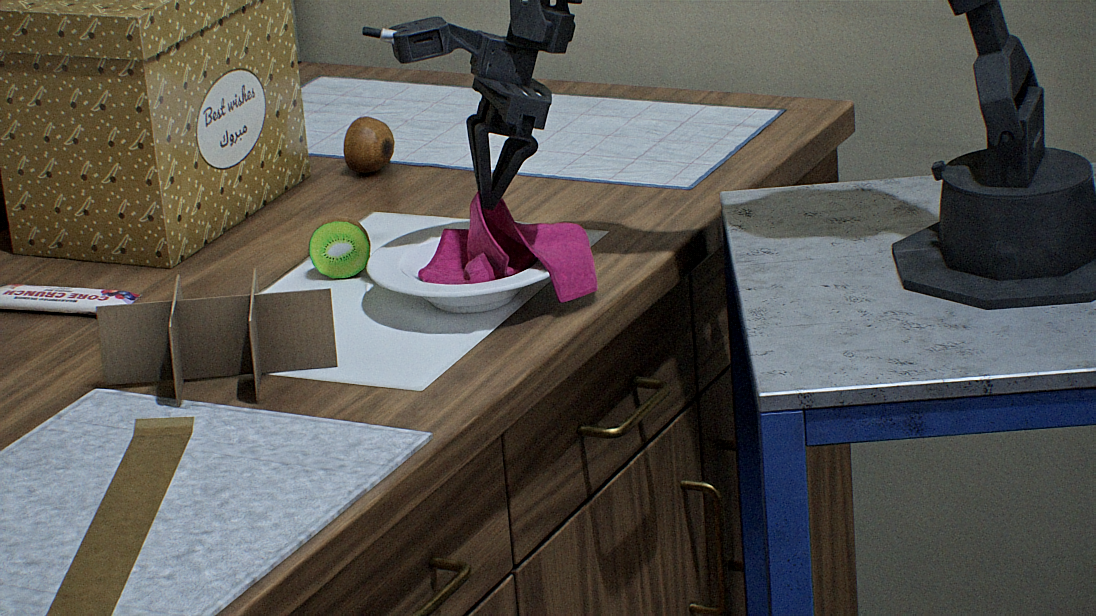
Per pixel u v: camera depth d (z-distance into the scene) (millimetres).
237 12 2769
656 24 3136
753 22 3082
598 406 2580
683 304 2722
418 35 2476
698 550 2811
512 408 2388
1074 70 2938
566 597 2561
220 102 2755
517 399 2395
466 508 2377
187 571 2104
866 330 2361
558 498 2527
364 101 3136
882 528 3237
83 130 2688
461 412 2341
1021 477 3134
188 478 2255
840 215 2614
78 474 2279
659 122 2986
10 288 2651
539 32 2479
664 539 2737
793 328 2377
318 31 3340
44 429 2367
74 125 2690
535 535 2494
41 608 2068
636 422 2556
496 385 2386
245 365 2442
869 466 3216
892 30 3013
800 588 2321
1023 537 3160
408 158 2945
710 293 2775
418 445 2279
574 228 2567
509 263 2563
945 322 2363
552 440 2505
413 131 3026
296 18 3347
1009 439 3124
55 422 2379
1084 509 3113
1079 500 3112
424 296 2537
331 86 3198
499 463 2421
